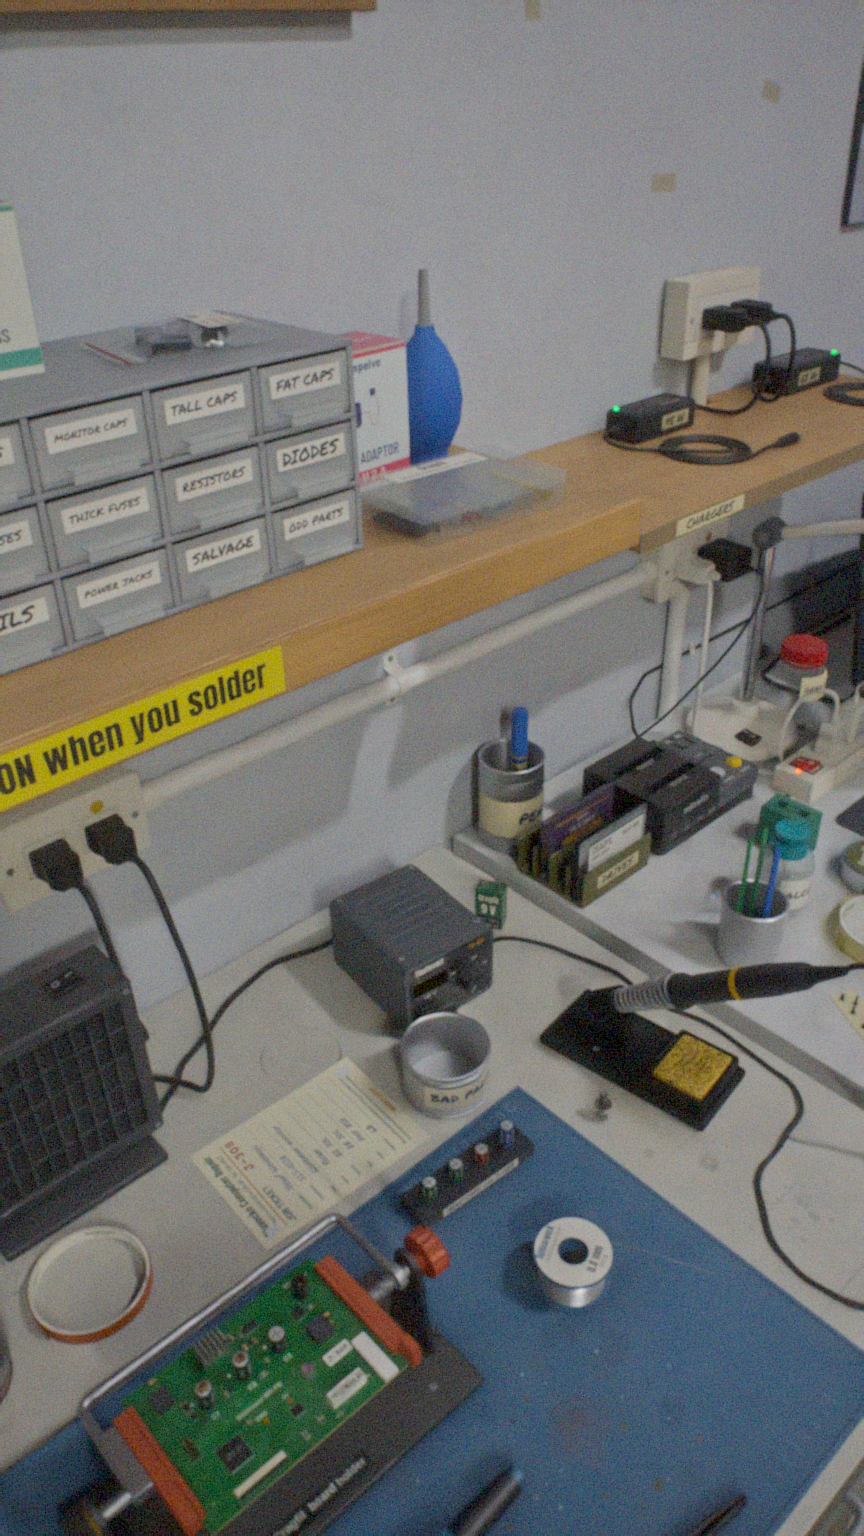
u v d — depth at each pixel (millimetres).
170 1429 578
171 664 585
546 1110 851
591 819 1097
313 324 808
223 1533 598
